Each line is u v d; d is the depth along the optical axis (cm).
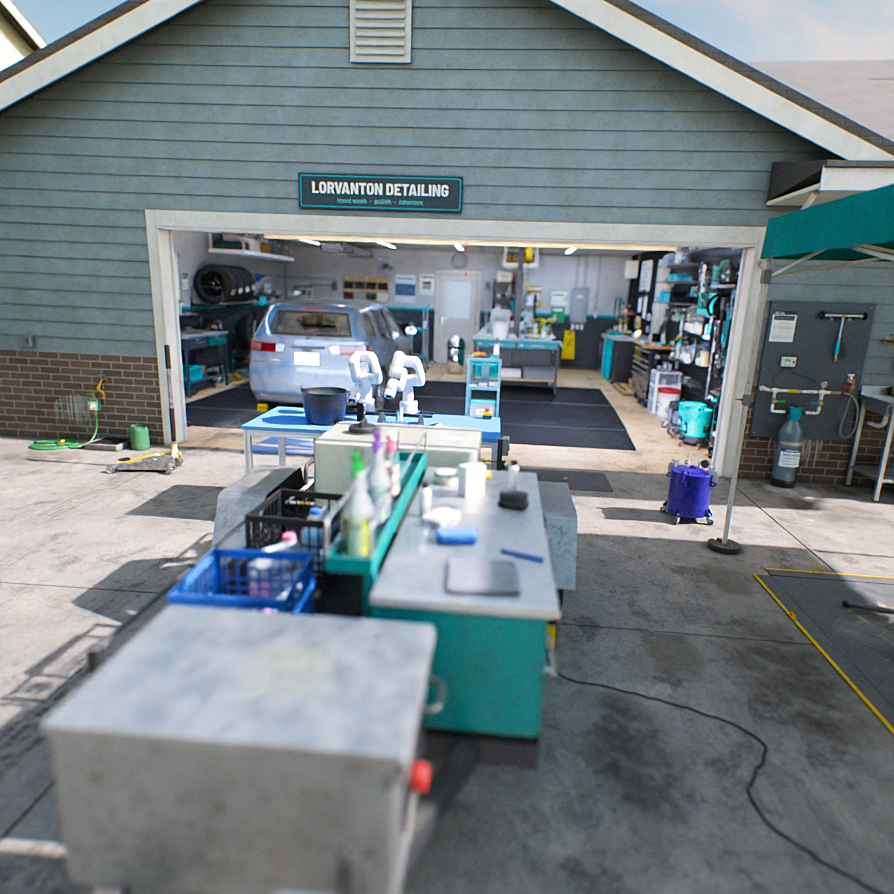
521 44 535.5
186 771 117.5
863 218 281.1
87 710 120.8
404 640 147.9
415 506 226.1
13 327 636.2
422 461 257.6
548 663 291.8
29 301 627.9
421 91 551.5
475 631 160.9
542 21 530.2
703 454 695.6
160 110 574.3
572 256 1375.6
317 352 778.5
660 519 486.6
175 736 115.1
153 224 597.4
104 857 124.1
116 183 593.2
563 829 202.6
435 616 160.9
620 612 341.3
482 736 168.2
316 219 582.8
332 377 781.6
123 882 125.2
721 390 645.1
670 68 529.9
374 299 1434.3
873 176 449.9
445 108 552.3
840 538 462.0
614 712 259.6
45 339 636.7
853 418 584.7
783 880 188.8
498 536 201.3
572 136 549.2
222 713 121.0
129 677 131.0
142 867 123.8
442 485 251.6
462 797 213.5
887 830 208.5
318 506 270.8
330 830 117.8
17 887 178.7
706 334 723.5
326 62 552.1
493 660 162.5
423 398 983.3
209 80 564.2
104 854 123.9
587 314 1402.2
